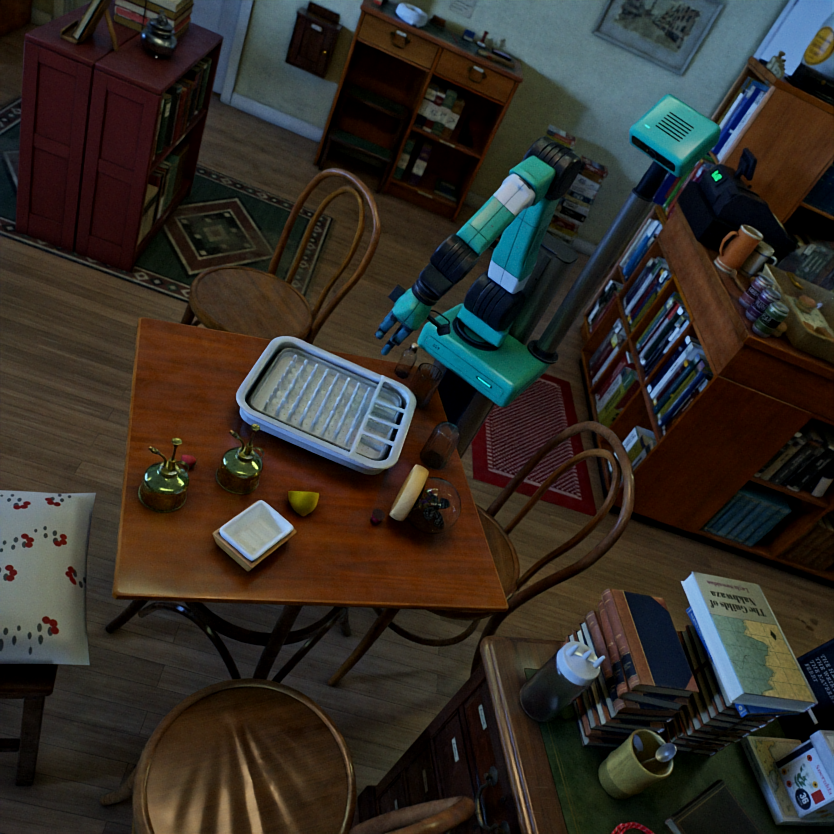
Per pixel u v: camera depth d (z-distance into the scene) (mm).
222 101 4540
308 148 4543
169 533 1308
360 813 1809
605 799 1226
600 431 1841
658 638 1272
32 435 2250
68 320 2666
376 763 1927
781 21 4005
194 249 3283
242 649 2012
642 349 3245
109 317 2760
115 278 2937
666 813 1252
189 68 2776
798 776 1335
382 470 1582
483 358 1821
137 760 1714
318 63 4258
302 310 2464
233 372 1678
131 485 1350
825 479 2888
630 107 4425
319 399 1661
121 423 2417
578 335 4126
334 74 4413
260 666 1699
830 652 1471
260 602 1285
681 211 3243
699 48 4198
